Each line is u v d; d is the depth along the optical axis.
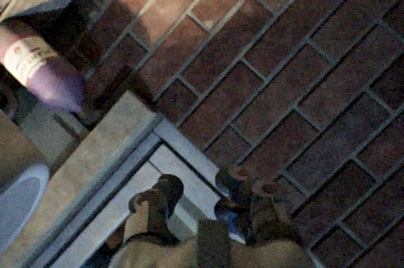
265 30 0.538
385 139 0.511
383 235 0.519
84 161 0.557
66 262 0.668
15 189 0.223
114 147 0.546
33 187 0.257
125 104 0.540
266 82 0.541
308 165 0.531
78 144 0.579
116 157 0.577
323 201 0.528
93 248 0.657
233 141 0.551
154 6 0.564
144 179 0.631
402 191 0.509
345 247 0.526
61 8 0.563
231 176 0.188
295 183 0.540
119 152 0.567
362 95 0.513
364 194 0.518
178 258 0.119
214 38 0.550
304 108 0.528
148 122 0.569
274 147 0.539
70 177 0.563
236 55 0.545
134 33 0.577
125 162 0.649
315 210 0.531
